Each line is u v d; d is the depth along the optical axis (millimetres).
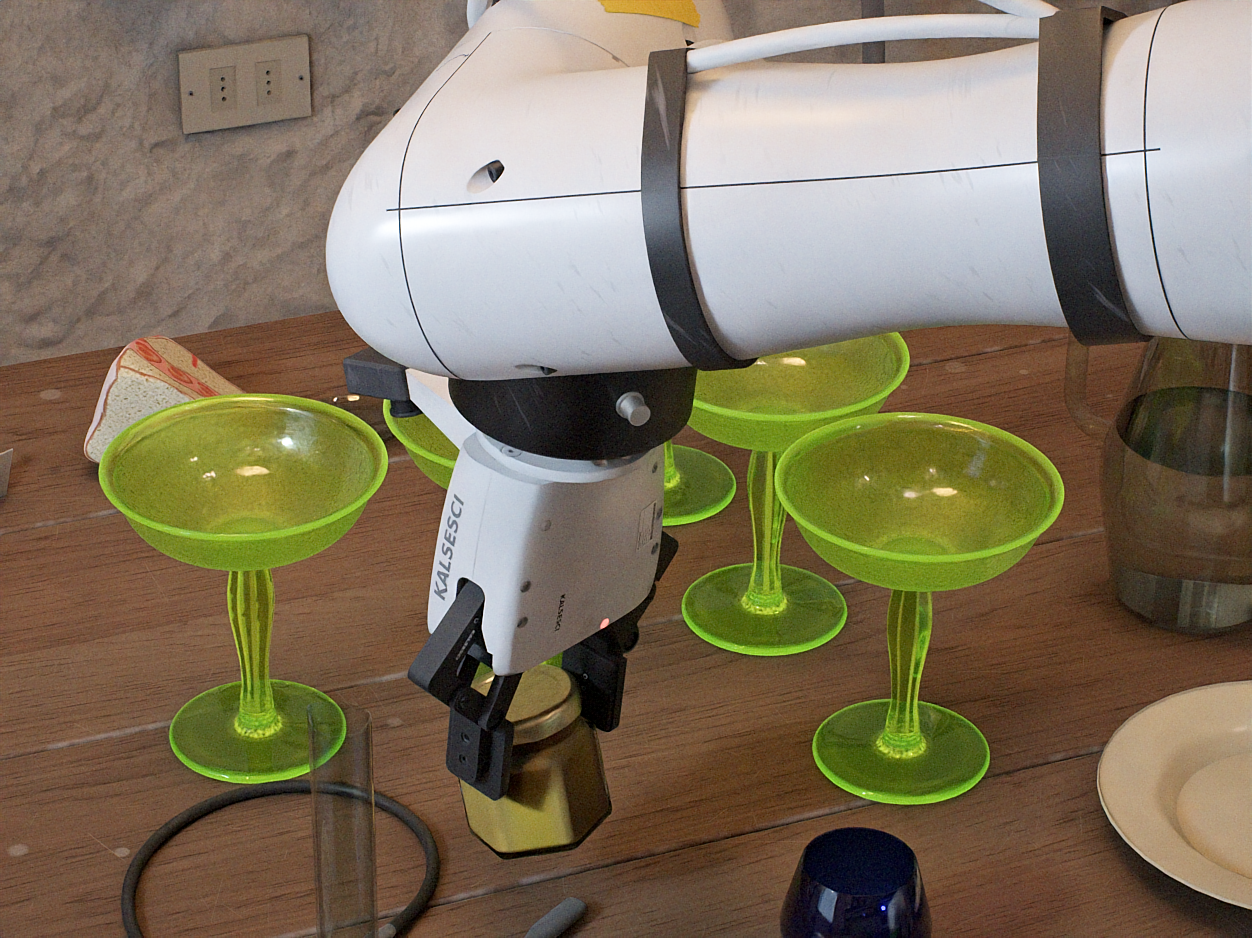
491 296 1082
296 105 3195
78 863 1482
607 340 1083
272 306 3303
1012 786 1544
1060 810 1527
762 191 1044
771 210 1043
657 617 1670
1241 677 1628
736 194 1046
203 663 1627
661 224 1051
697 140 1054
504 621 1316
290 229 3269
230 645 1642
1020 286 1030
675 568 1712
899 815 1522
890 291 1047
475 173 1079
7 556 1714
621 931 1444
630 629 1405
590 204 1061
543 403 1259
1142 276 1007
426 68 3241
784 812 1523
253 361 1906
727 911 1457
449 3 3216
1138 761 1532
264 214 3249
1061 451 1826
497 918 1451
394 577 1700
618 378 1254
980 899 1467
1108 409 1870
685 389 1285
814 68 1069
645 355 1089
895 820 1519
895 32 1035
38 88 3094
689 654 1639
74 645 1640
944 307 1050
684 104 1060
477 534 1307
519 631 1322
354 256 1096
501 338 1093
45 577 1696
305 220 3270
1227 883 1450
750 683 1617
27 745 1563
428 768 1550
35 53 3076
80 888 1465
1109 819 1487
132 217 3196
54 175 3143
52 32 3072
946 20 1029
